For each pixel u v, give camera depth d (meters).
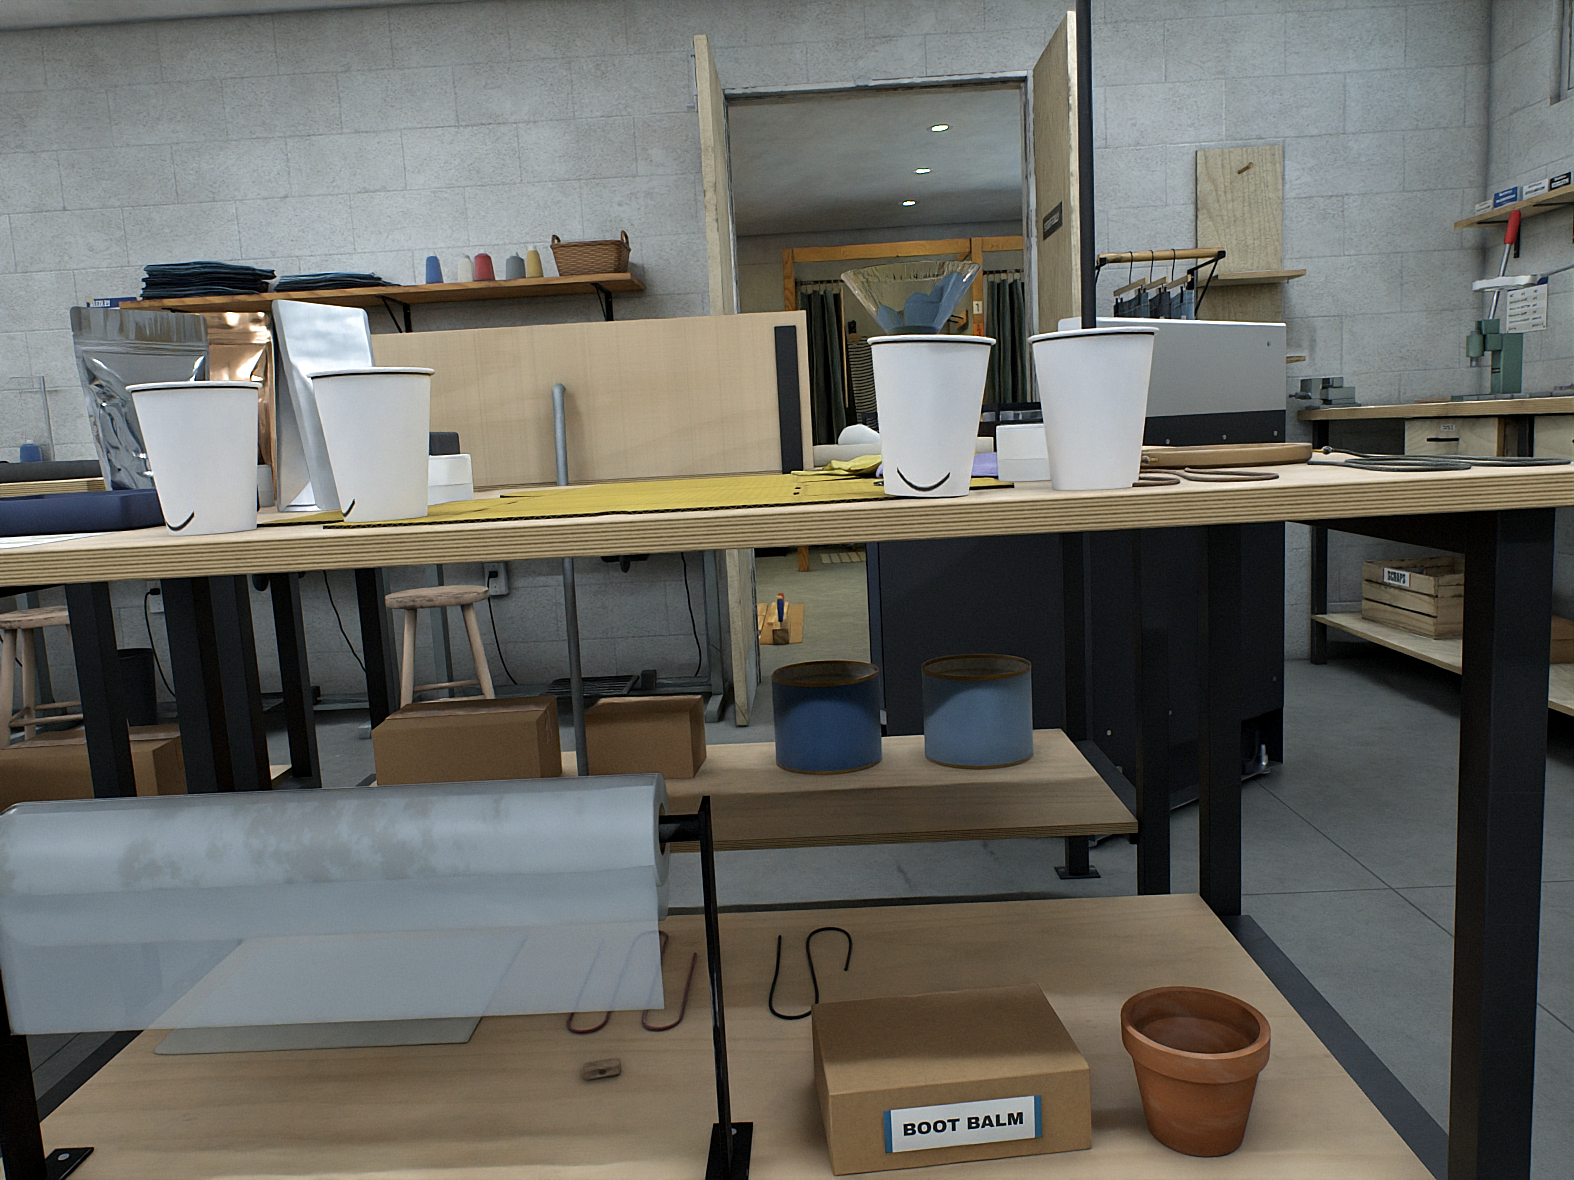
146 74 3.934
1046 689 2.451
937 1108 0.935
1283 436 2.741
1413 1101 1.028
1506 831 0.811
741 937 1.398
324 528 0.815
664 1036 1.175
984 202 7.909
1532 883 0.816
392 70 3.917
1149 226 3.940
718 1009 0.916
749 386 1.596
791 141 5.984
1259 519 0.744
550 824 0.876
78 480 1.563
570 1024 1.210
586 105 3.920
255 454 0.855
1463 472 0.766
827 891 2.274
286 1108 1.081
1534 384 3.693
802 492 0.918
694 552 4.127
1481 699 0.811
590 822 0.876
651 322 1.587
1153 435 2.417
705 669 4.185
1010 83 3.924
